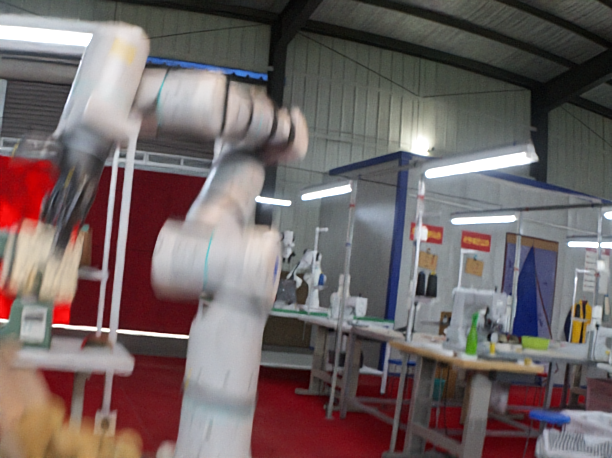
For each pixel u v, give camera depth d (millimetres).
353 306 6690
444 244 9419
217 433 1237
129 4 11383
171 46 11543
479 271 9515
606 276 9873
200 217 1310
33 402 1260
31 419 1148
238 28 11658
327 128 12013
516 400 8135
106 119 1083
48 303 2722
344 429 5686
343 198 11173
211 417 1237
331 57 11914
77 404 2899
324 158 12058
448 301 9502
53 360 2606
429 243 9387
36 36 2700
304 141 1503
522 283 9667
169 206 11662
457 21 10669
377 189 9955
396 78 12104
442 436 4330
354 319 7571
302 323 12123
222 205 1332
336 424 5863
